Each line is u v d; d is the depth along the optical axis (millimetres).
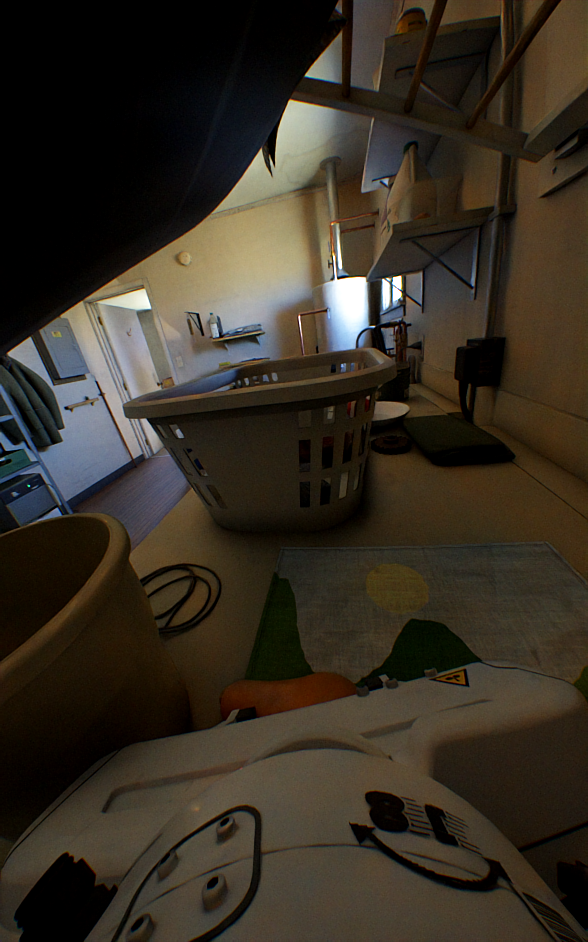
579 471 406
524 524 342
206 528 443
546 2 189
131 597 155
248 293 2697
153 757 106
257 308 2747
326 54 1094
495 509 377
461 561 304
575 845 58
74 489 2753
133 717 146
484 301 665
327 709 119
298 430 299
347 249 2414
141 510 2452
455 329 853
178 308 2856
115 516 2423
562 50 316
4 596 183
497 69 478
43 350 2466
